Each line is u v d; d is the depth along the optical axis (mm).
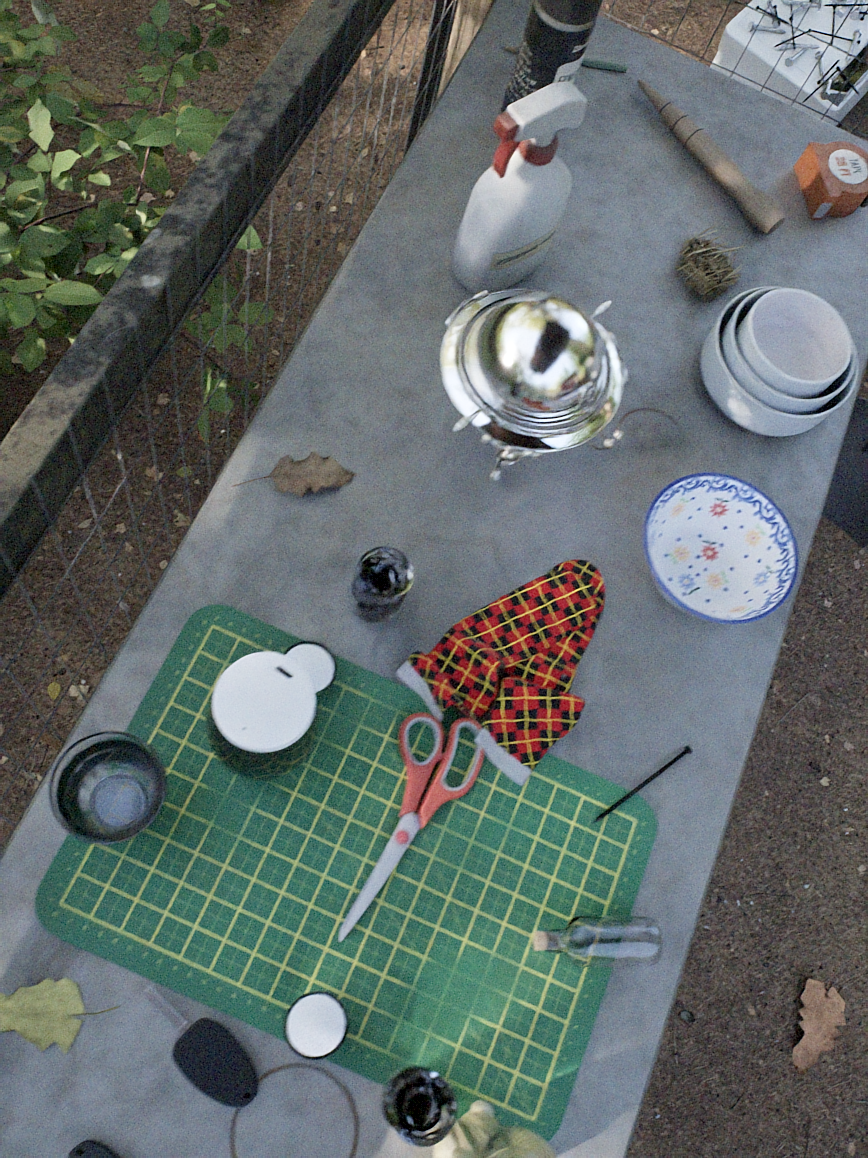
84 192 1530
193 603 911
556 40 1027
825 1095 1701
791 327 1072
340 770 880
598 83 1199
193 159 2110
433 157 1122
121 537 1818
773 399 1012
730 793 935
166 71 1645
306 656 880
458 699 883
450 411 1020
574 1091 829
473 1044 825
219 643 899
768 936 1774
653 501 950
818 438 1083
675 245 1138
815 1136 1677
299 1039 783
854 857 1847
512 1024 835
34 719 1692
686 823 919
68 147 2073
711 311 1115
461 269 1049
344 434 992
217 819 850
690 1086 1670
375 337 1034
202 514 940
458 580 961
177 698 877
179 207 872
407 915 849
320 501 964
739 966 1748
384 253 1069
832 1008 1745
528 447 933
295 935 830
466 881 866
